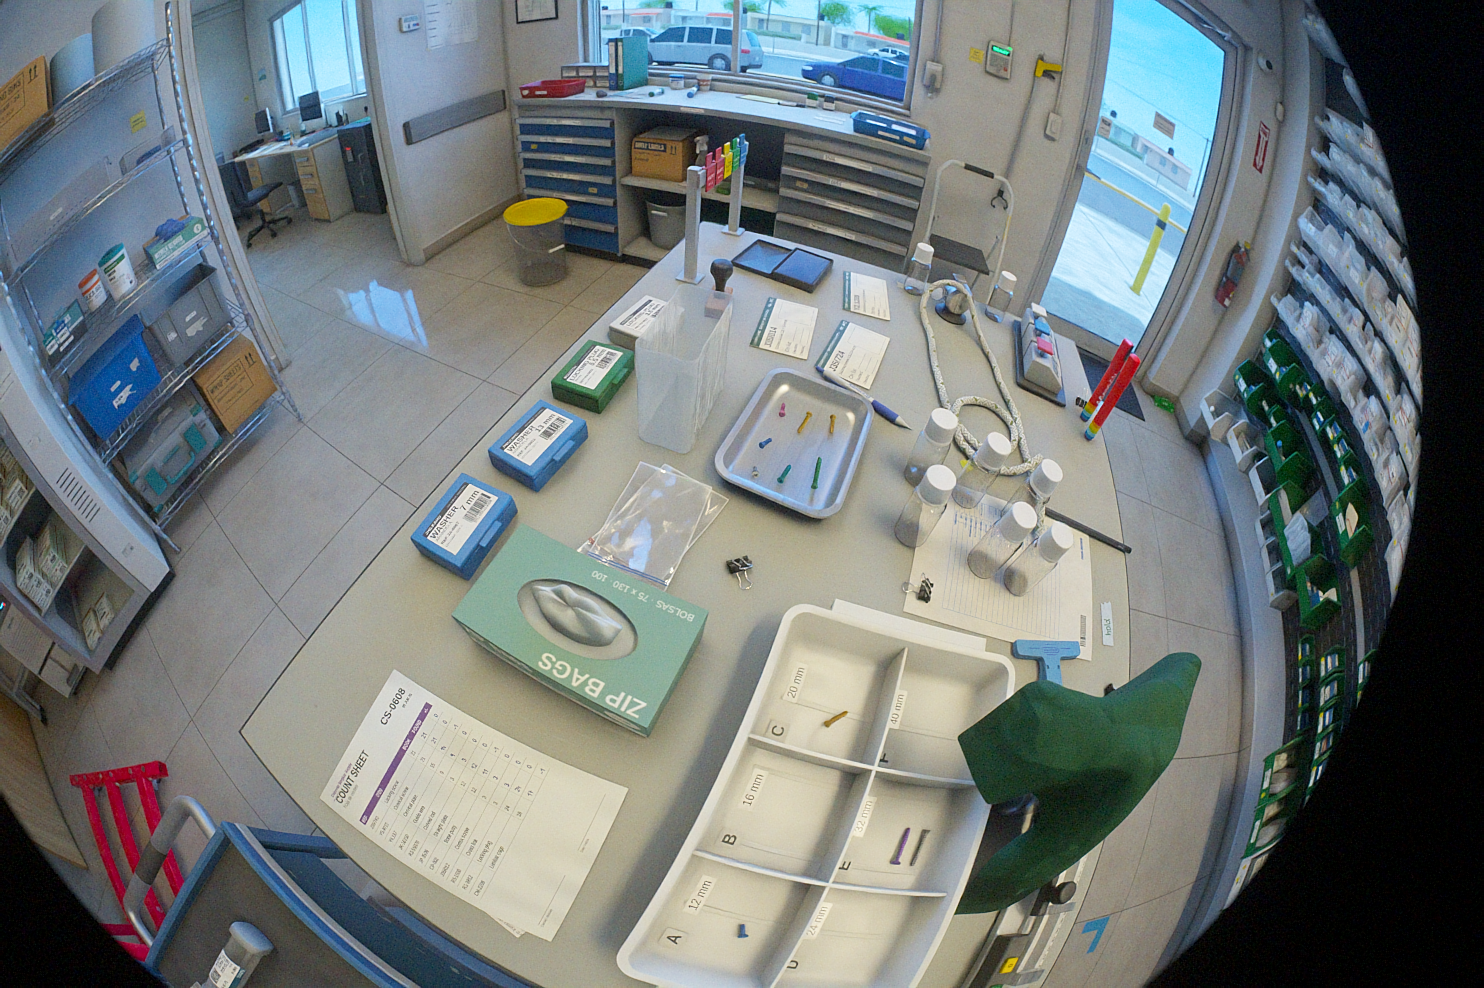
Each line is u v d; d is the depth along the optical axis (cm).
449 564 38.4
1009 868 13.4
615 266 264.8
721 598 38.7
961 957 11.1
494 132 288.3
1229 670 64.7
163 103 92.8
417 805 24.1
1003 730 18.7
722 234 87.6
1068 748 14.3
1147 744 10.5
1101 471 45.8
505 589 33.4
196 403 131.0
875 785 25.5
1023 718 18.0
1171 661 15.0
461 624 31.9
